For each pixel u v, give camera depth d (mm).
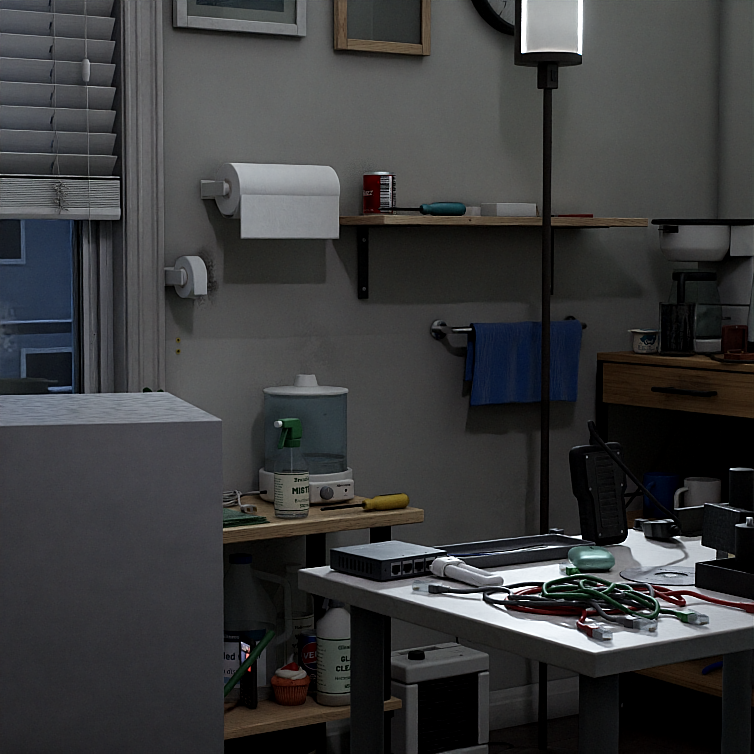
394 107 3776
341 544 3770
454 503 3932
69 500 2284
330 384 3728
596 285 4127
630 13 4133
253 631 3426
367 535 3806
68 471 2281
